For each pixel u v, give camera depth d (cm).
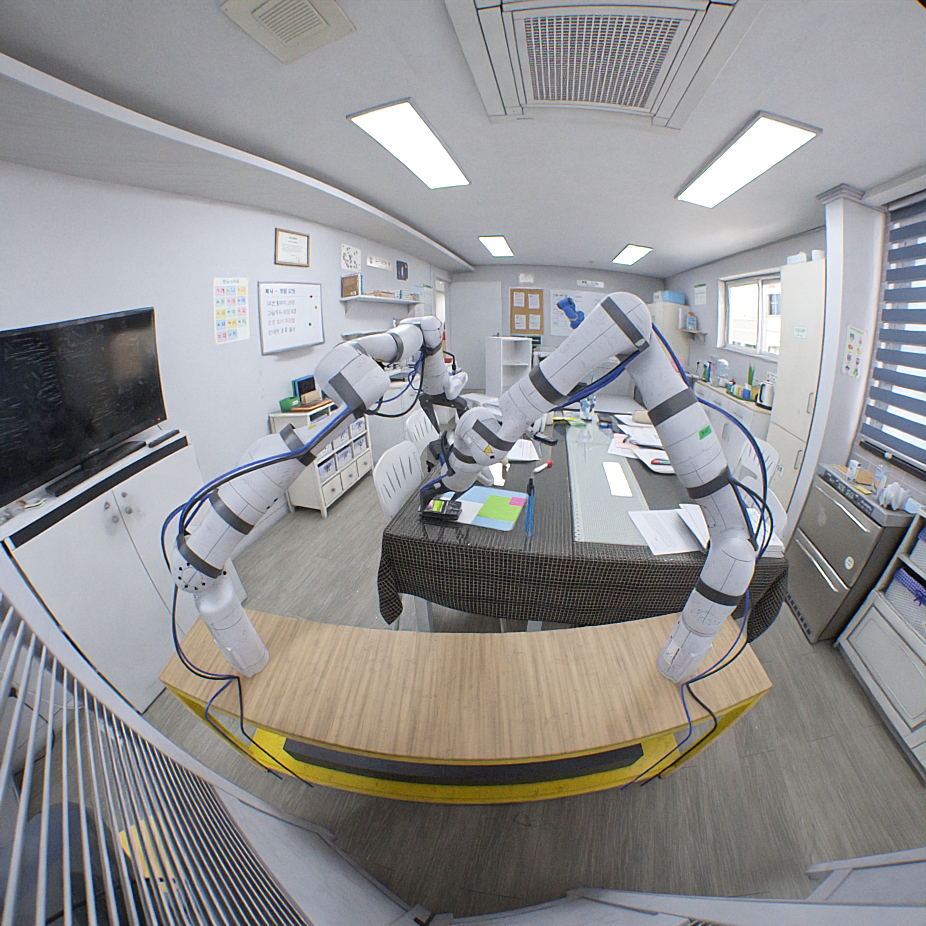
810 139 41.3
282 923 9.9
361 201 197.7
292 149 105.9
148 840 26.5
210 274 134.3
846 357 92.8
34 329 42.2
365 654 63.8
